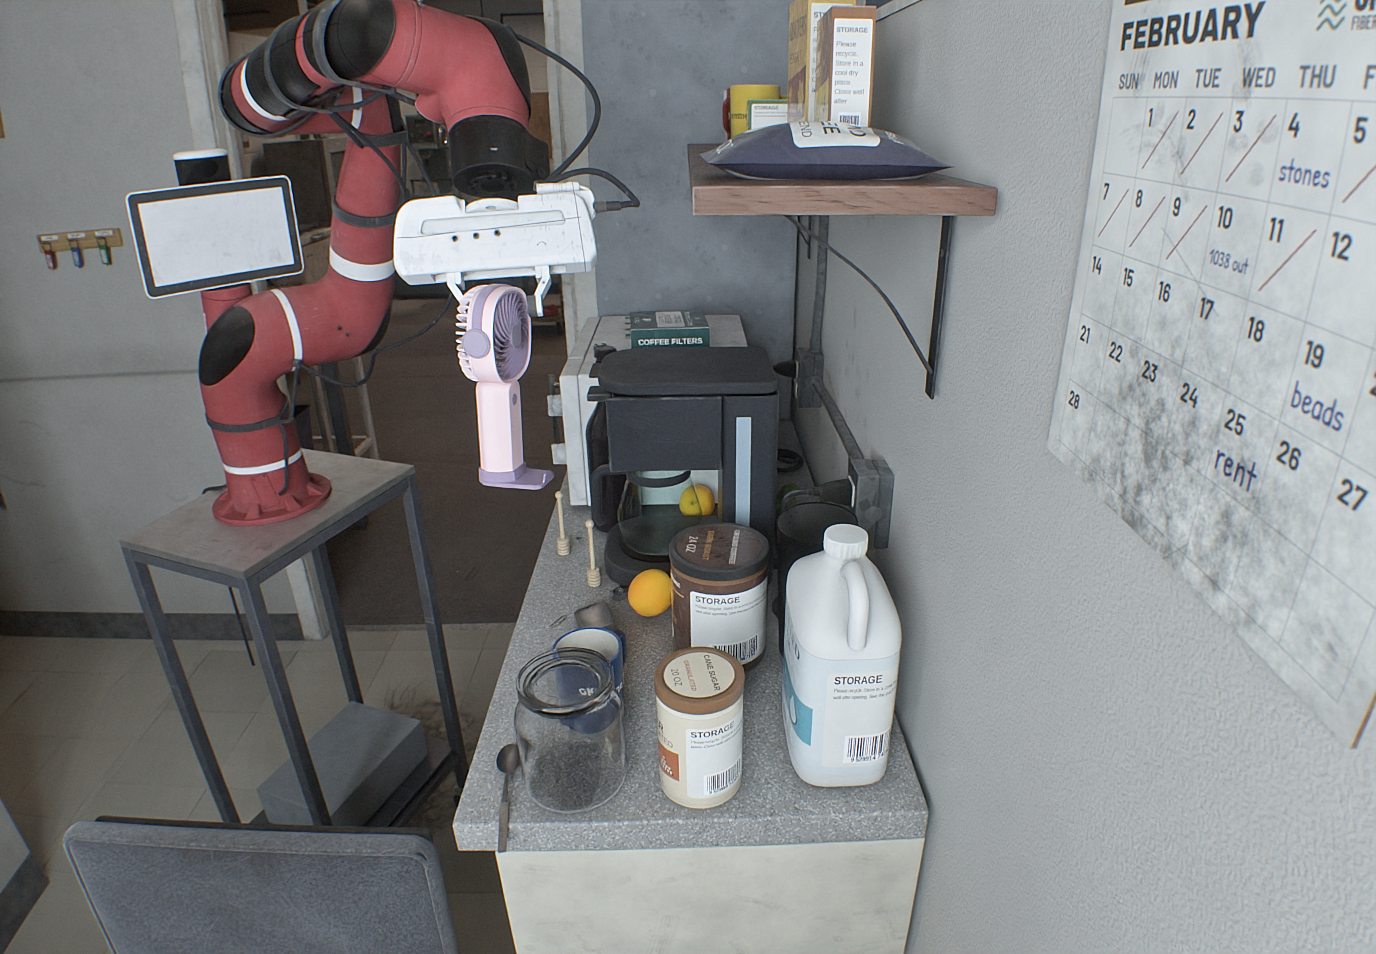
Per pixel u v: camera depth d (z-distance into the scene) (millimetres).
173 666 1405
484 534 3276
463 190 826
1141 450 432
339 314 1294
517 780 868
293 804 1558
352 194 1181
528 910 868
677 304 1810
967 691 741
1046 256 559
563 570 1274
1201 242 371
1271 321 324
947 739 801
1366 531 274
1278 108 310
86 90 1895
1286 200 311
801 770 859
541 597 1202
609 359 1185
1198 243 374
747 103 1115
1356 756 283
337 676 2433
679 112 1646
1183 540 393
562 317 6119
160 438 2301
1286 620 317
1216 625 376
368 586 2910
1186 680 400
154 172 1995
